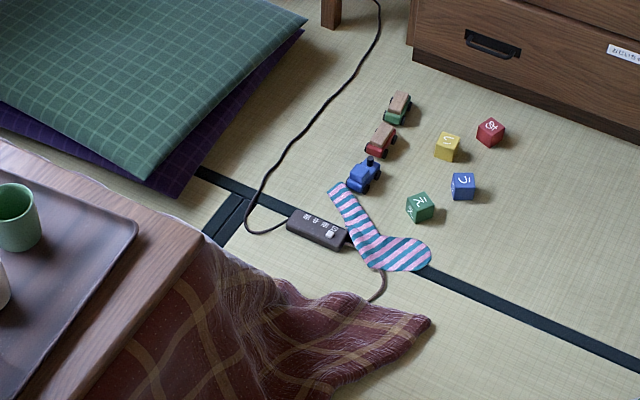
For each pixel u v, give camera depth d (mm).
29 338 1265
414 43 2096
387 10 2295
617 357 1717
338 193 1927
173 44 2011
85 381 1235
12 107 1998
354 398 1659
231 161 1992
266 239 1868
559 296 1796
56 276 1326
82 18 2061
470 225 1897
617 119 1966
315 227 1860
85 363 1249
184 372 1389
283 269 1825
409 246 1860
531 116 2084
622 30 1817
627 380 1689
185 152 1931
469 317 1765
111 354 1265
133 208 1408
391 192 1946
